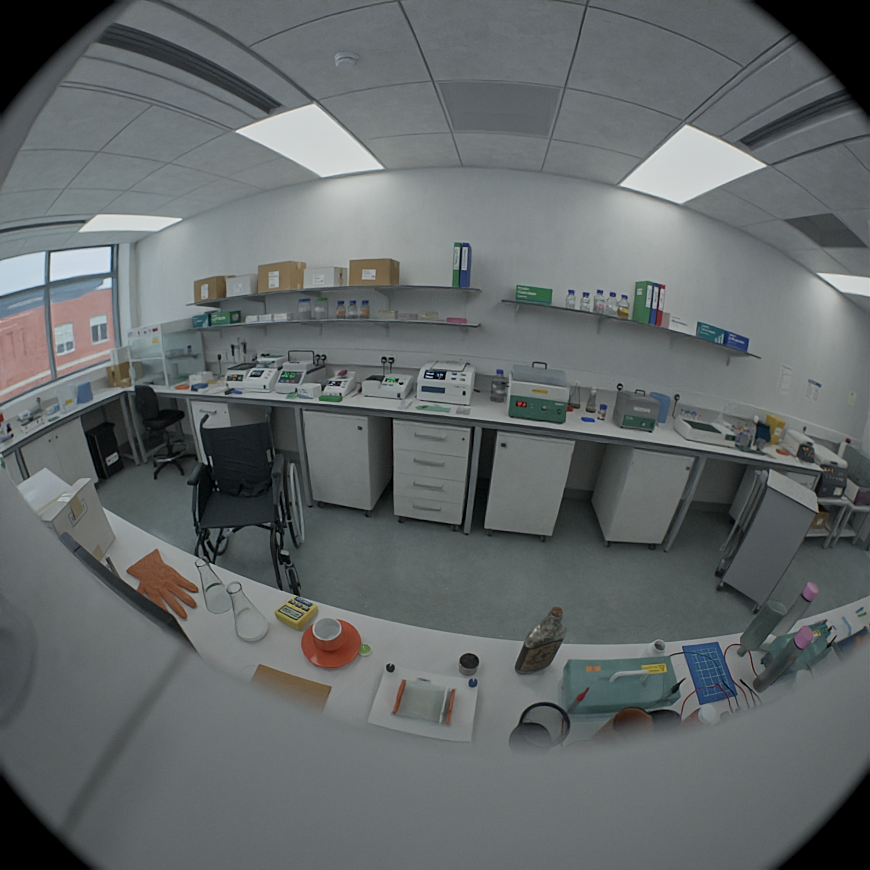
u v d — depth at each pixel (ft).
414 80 3.032
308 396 7.491
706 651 1.840
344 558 7.017
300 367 7.908
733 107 1.509
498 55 2.282
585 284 7.357
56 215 3.225
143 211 6.003
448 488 7.590
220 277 8.000
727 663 1.669
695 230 5.959
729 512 8.162
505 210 7.007
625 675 1.502
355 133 4.781
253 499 5.930
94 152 2.102
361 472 7.866
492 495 7.453
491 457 9.603
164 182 4.778
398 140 5.232
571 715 1.622
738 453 5.880
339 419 7.435
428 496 7.771
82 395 7.165
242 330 9.547
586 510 9.079
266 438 6.111
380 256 8.026
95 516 2.303
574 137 4.249
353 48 2.131
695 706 1.432
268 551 6.915
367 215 7.610
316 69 2.484
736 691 1.394
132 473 9.123
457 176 6.829
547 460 6.892
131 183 4.032
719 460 8.140
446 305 8.266
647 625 5.231
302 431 7.807
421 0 1.289
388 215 7.538
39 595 0.274
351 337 9.048
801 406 6.693
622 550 7.415
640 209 6.186
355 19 1.543
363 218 7.659
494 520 7.699
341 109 3.770
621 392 6.870
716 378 7.358
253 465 6.197
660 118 2.683
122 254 8.677
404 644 2.200
